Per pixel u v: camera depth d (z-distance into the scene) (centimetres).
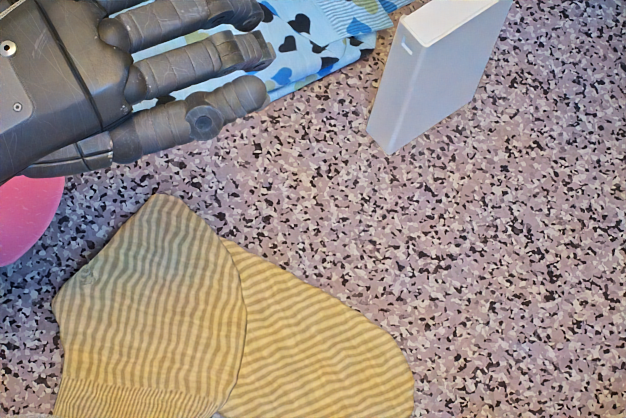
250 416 77.2
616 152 86.4
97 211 81.4
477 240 83.2
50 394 77.0
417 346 80.2
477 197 84.3
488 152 85.5
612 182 85.6
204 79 57.5
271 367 78.4
